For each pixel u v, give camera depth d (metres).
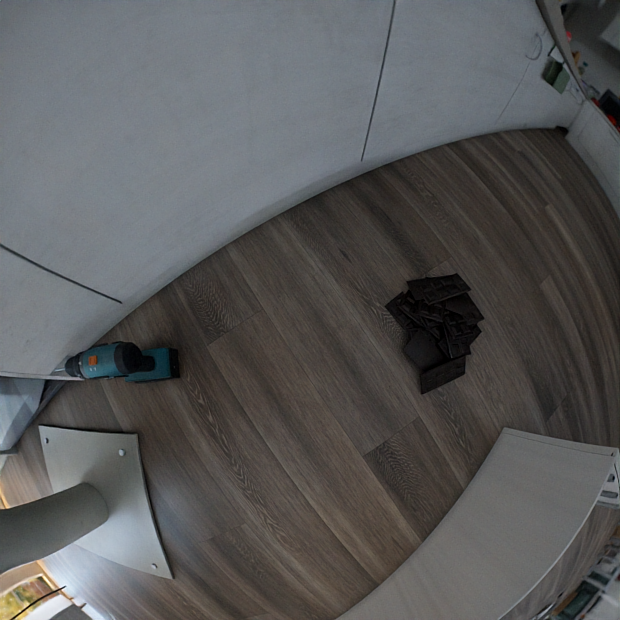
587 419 0.579
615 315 0.629
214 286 0.635
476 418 0.590
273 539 0.553
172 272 0.608
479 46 0.160
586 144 0.572
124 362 0.390
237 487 0.572
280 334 0.619
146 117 0.191
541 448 0.417
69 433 0.570
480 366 0.607
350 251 0.646
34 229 0.194
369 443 0.586
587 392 0.592
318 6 0.104
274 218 0.659
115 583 0.503
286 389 0.603
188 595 0.516
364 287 0.633
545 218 0.674
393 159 0.679
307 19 0.134
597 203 0.716
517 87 0.319
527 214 0.673
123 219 0.306
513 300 0.631
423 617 0.317
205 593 0.521
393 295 0.631
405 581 0.471
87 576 0.492
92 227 0.276
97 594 0.472
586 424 0.577
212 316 0.625
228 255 0.645
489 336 0.617
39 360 0.389
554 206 0.685
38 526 0.247
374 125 0.408
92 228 0.277
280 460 0.581
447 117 0.456
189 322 0.623
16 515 0.186
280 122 0.312
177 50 0.120
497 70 0.251
